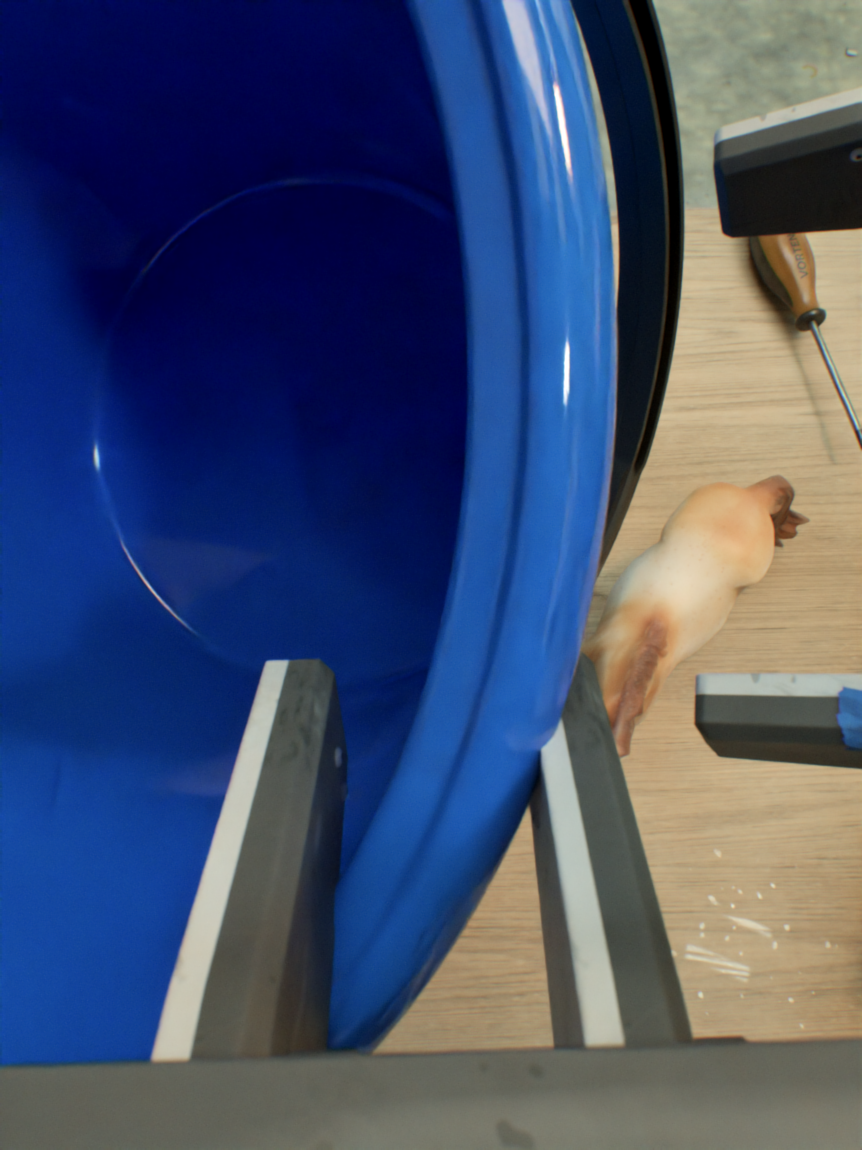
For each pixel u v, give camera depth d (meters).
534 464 0.092
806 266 0.563
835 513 0.540
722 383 0.569
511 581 0.095
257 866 0.087
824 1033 0.444
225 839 0.090
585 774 0.096
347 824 0.190
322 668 0.118
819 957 0.456
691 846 0.473
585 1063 0.058
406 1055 0.059
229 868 0.087
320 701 0.112
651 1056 0.058
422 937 0.103
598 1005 0.073
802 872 0.469
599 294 0.091
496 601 0.097
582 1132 0.055
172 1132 0.056
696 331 0.582
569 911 0.081
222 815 0.094
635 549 0.529
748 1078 0.057
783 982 0.451
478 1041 0.440
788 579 0.525
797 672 0.506
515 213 0.091
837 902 0.465
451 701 0.101
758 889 0.466
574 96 0.089
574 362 0.090
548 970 0.103
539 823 0.106
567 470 0.092
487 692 0.097
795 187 0.155
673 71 1.607
